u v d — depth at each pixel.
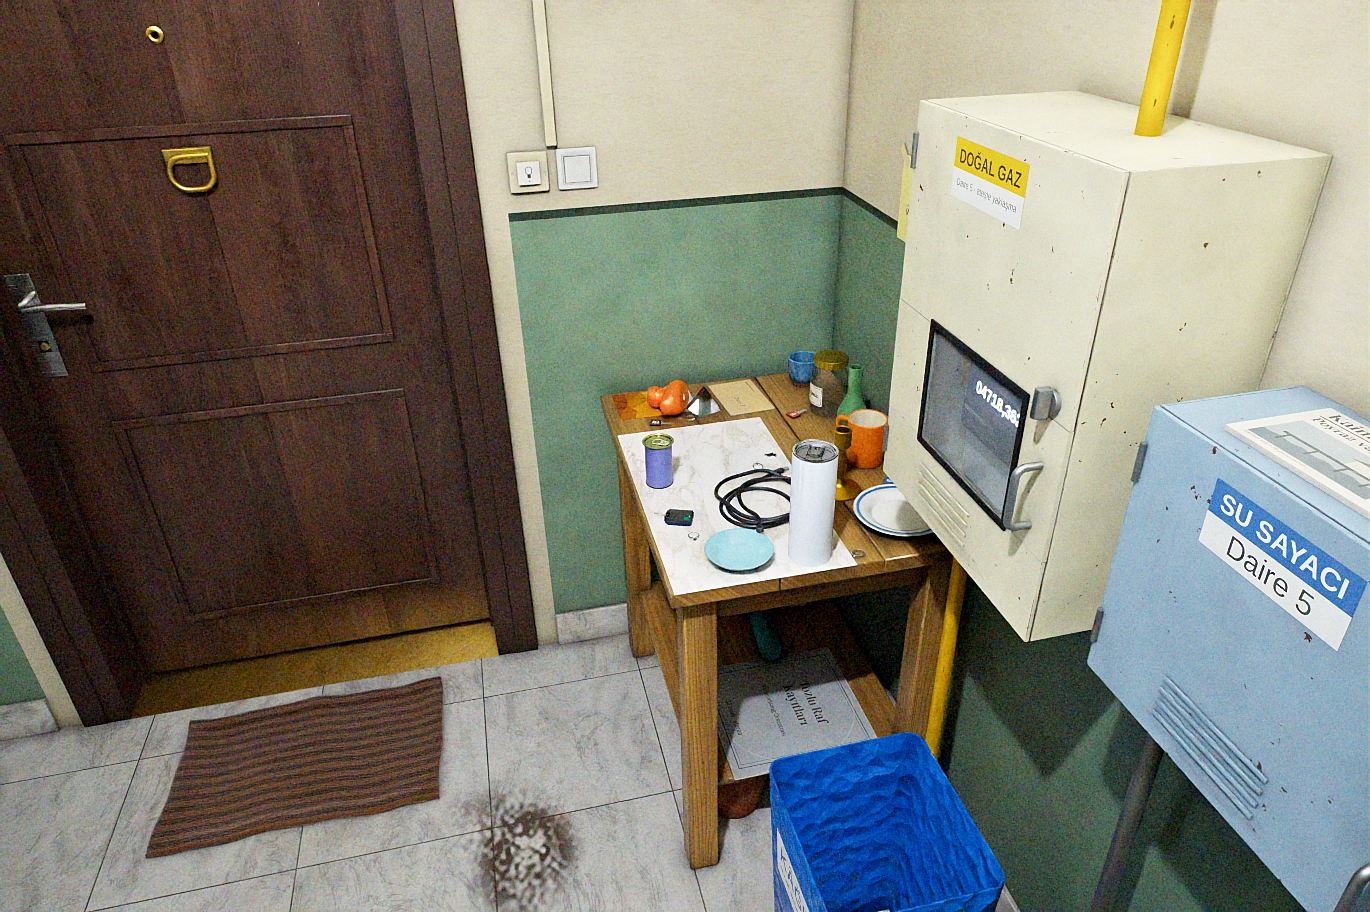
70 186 1.827
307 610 2.424
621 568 2.429
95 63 1.739
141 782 2.112
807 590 1.620
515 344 2.060
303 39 1.799
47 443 2.029
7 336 1.917
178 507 2.203
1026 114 1.093
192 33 1.752
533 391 2.125
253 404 2.125
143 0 1.710
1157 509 0.929
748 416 2.030
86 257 1.895
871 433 1.780
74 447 2.077
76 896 1.864
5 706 2.191
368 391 2.175
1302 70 0.904
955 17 1.509
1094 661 1.068
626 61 1.829
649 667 2.410
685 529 1.654
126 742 2.218
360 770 2.123
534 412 2.152
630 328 2.106
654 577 2.469
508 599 2.377
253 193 1.911
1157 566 0.940
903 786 1.600
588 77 1.827
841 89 1.956
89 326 1.961
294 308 2.043
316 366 2.117
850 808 1.597
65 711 2.244
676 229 2.019
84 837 1.986
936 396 1.422
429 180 1.839
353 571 2.400
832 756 1.528
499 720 2.257
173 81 1.782
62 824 2.016
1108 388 0.956
